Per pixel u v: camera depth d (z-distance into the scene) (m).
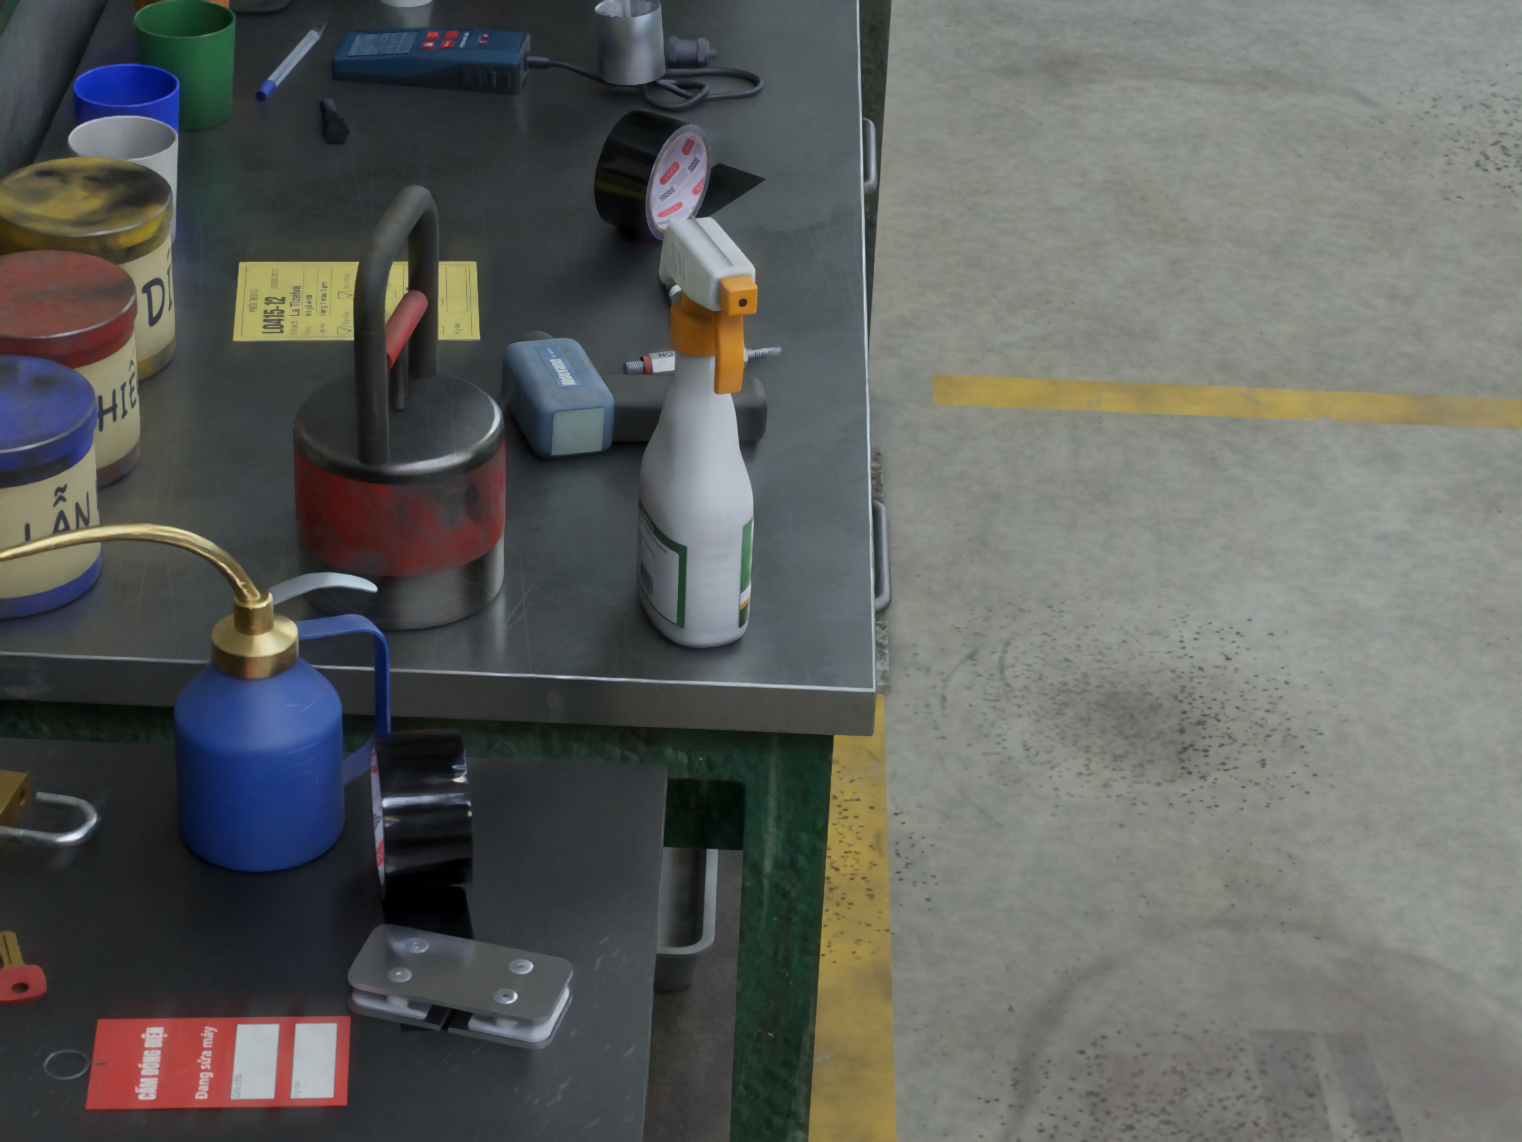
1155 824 3.157
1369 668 3.396
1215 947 3.004
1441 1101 2.840
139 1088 1.478
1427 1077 2.865
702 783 1.939
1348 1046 2.896
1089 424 3.795
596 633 1.820
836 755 3.229
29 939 1.564
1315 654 3.414
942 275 4.091
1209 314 4.033
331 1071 1.493
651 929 1.589
